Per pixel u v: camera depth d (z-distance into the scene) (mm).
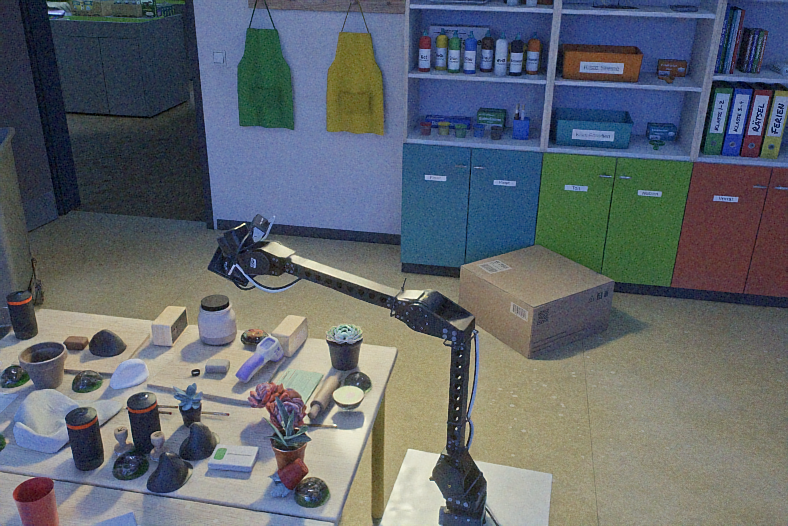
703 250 3601
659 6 3522
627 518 2337
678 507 2386
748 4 3490
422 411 2844
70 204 4791
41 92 4409
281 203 4394
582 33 3679
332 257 4179
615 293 3814
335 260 4142
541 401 2918
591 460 2594
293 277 3929
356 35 3855
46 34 4407
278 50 3959
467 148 3614
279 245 1669
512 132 3685
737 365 3188
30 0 4242
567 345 3321
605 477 2513
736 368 3166
